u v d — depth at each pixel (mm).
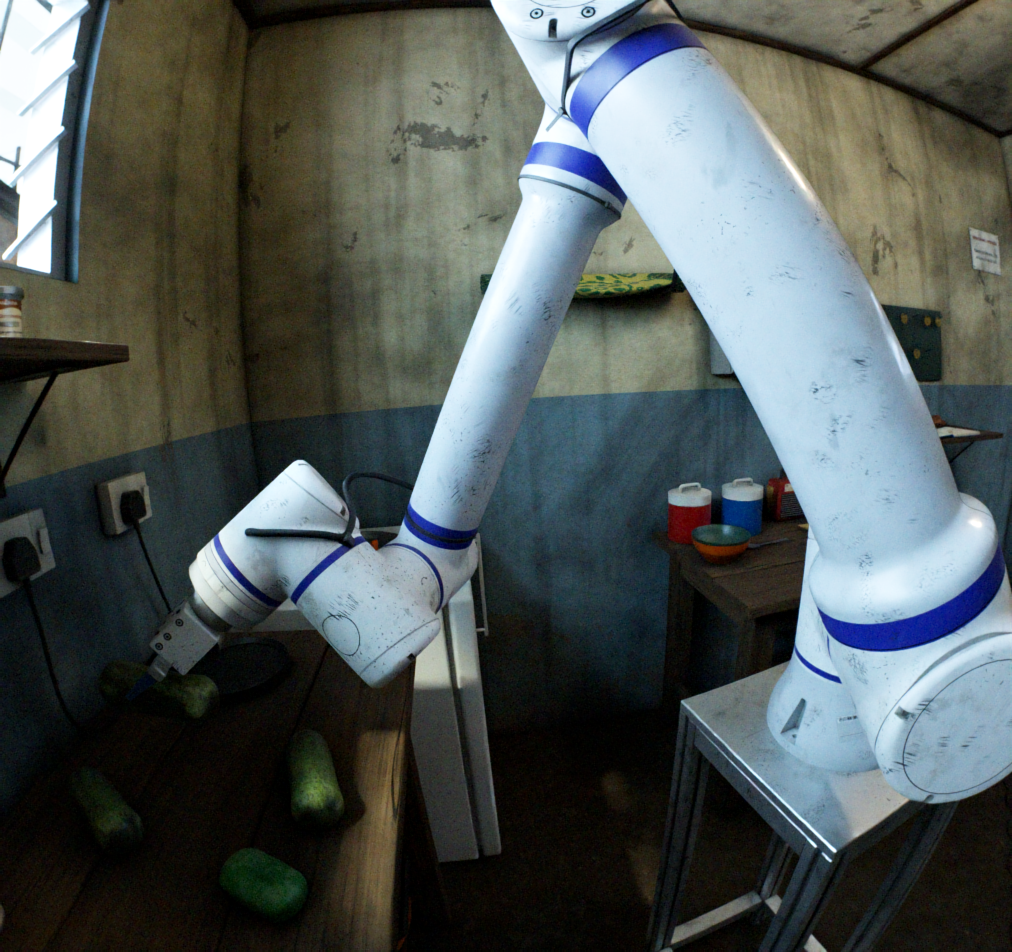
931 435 265
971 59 1116
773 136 264
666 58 255
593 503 1588
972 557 244
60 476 582
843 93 1455
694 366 1558
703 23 1311
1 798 341
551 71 304
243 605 437
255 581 438
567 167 417
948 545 257
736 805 1213
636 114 274
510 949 863
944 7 905
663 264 1487
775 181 256
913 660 265
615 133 293
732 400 1596
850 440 272
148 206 805
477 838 1112
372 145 1308
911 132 1518
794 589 1092
